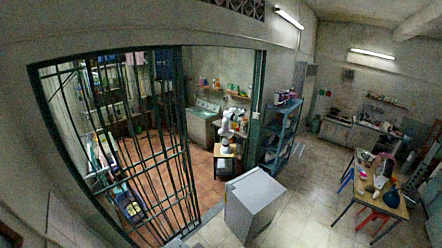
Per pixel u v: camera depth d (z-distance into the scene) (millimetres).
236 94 2785
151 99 3909
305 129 4339
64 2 324
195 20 841
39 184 341
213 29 970
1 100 230
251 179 1525
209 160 3043
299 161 2996
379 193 1125
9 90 261
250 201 1268
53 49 362
